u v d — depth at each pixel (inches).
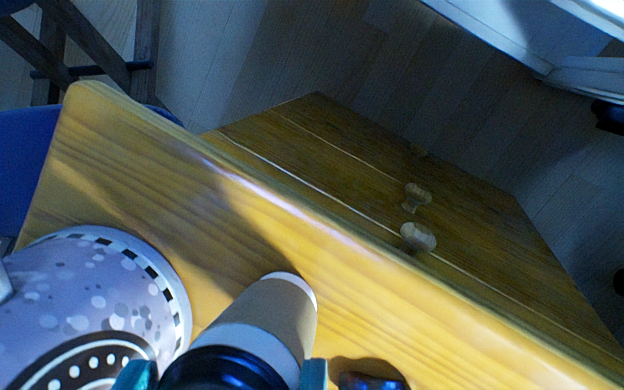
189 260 12.06
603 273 39.21
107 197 12.00
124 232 12.04
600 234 38.37
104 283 10.40
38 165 29.58
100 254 11.05
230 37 39.95
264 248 11.49
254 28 39.30
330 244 11.08
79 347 9.15
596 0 10.16
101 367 9.38
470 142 38.26
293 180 17.79
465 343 11.07
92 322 9.61
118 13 41.47
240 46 39.99
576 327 18.38
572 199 38.00
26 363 8.36
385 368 11.73
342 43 38.12
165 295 11.52
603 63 23.88
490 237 23.69
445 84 37.38
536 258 24.18
